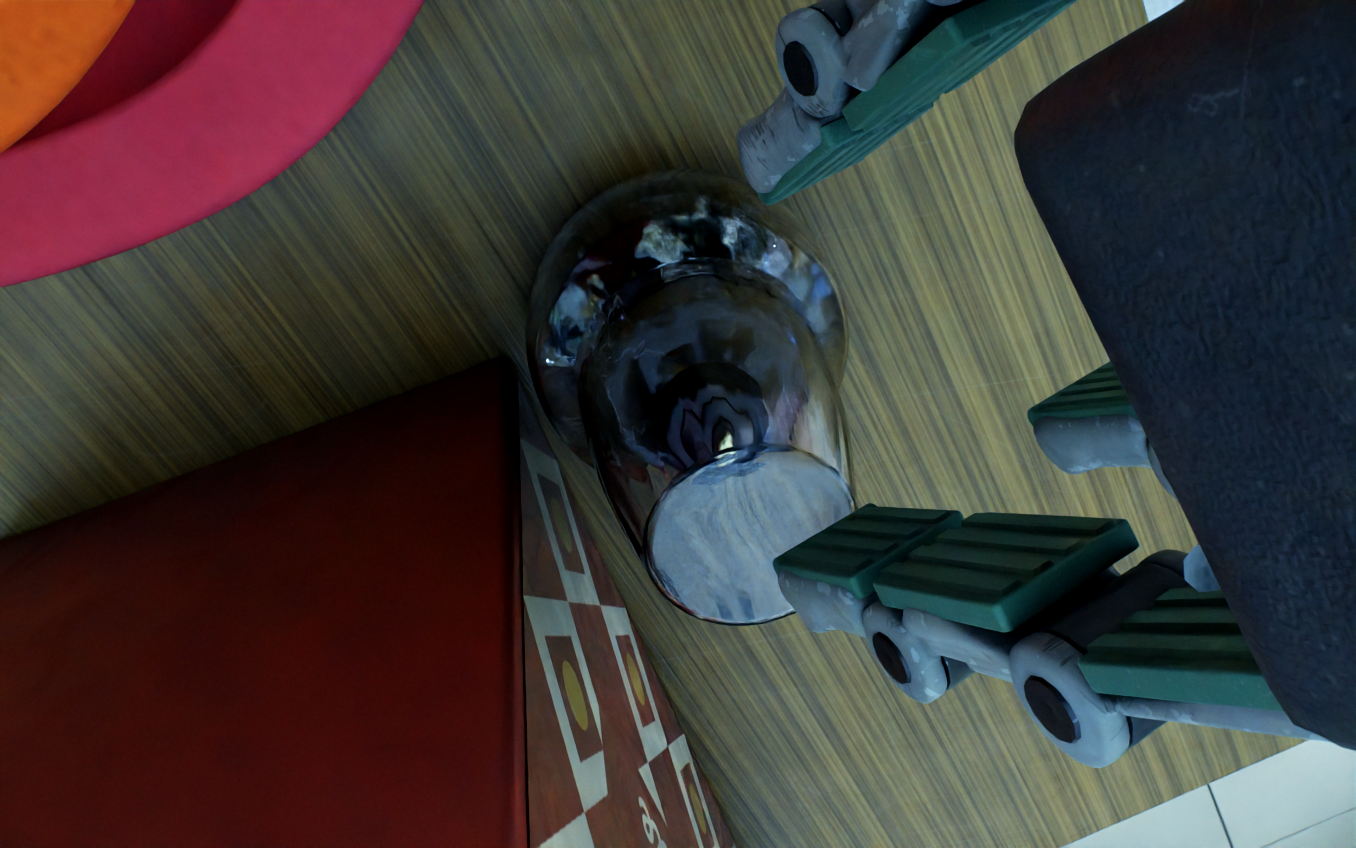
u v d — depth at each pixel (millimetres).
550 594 255
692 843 322
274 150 198
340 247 294
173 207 205
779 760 400
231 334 301
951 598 133
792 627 372
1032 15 133
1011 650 125
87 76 210
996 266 319
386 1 188
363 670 216
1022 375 337
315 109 194
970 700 397
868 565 161
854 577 160
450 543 243
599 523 344
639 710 314
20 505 318
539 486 287
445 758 189
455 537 244
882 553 162
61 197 203
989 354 332
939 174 304
